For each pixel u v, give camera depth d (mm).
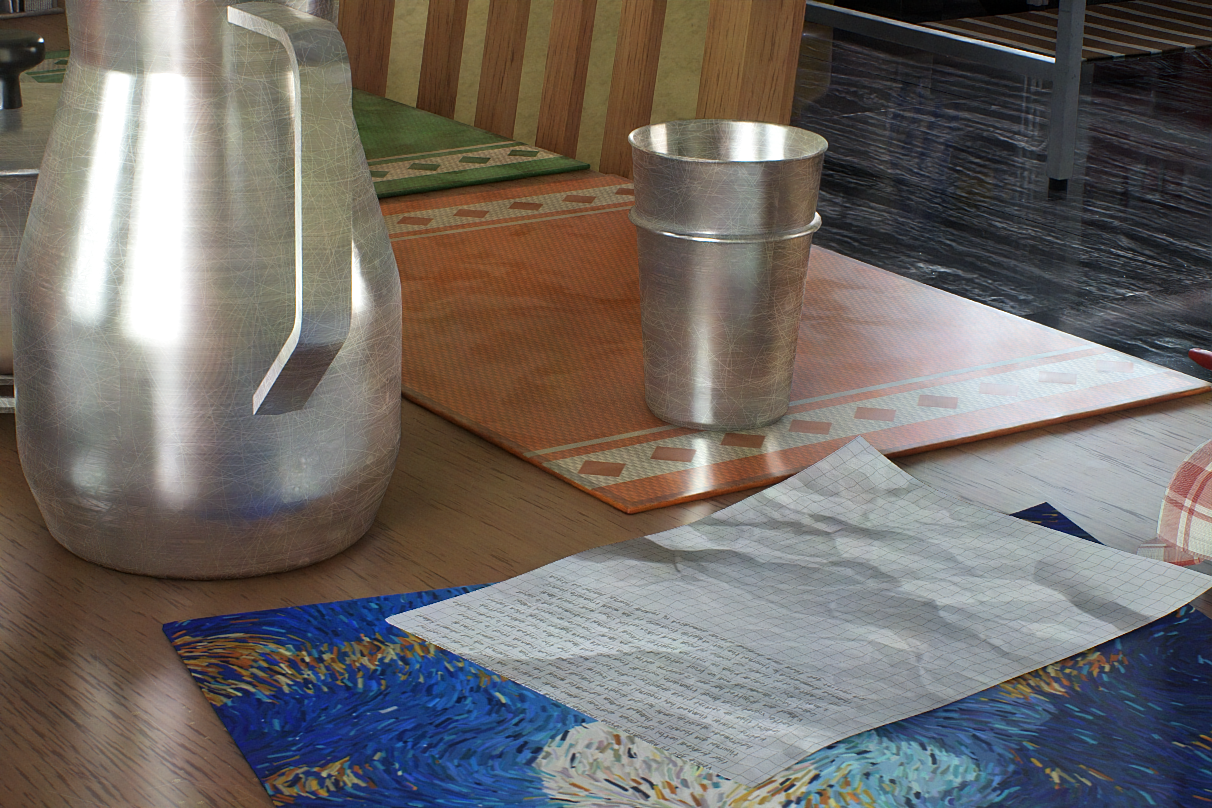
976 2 6548
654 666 771
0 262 927
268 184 801
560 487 920
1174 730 744
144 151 796
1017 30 6173
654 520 892
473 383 1019
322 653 778
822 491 912
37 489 839
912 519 897
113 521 820
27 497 897
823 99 5390
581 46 1553
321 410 819
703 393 967
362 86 1724
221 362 800
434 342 1068
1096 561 859
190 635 788
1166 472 951
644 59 1506
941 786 705
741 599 821
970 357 1068
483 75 1619
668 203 947
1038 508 899
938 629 805
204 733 727
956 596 832
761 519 893
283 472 817
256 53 796
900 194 4639
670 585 828
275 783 697
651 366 979
